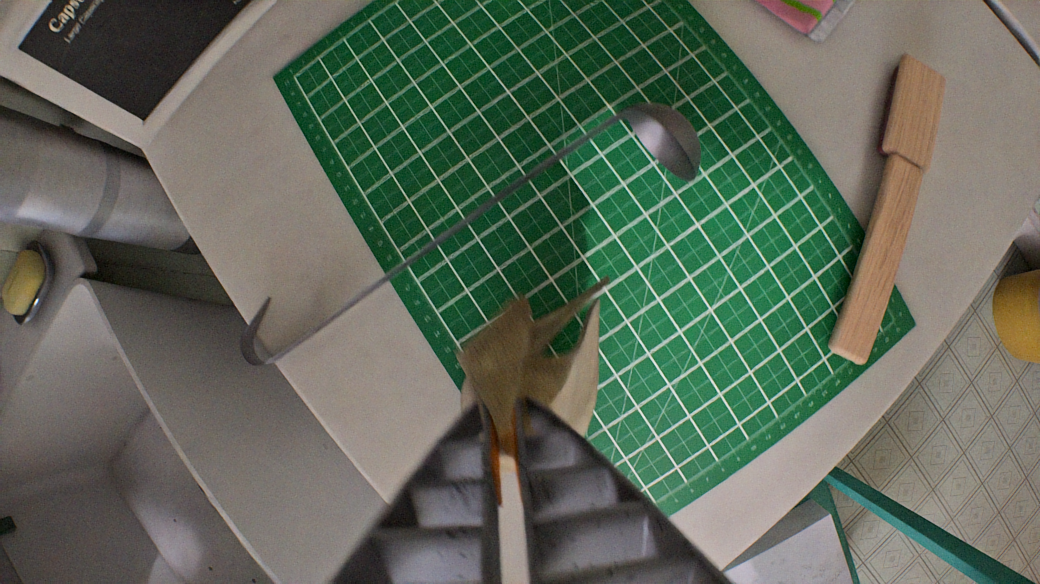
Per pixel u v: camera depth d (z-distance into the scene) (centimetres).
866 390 29.8
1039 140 28.2
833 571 82.1
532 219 33.0
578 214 32.7
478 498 10.5
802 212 30.8
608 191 32.5
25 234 45.2
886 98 30.4
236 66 37.2
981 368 107.5
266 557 41.3
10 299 42.3
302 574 43.6
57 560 56.4
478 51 34.1
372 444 33.9
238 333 69.5
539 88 33.4
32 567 51.7
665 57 32.4
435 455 11.6
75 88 29.2
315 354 34.8
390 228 34.2
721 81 31.9
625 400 31.7
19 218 31.1
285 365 35.1
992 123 29.0
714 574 7.1
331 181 35.0
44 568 53.4
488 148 33.6
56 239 46.1
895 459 110.2
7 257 44.6
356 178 34.7
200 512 75.1
